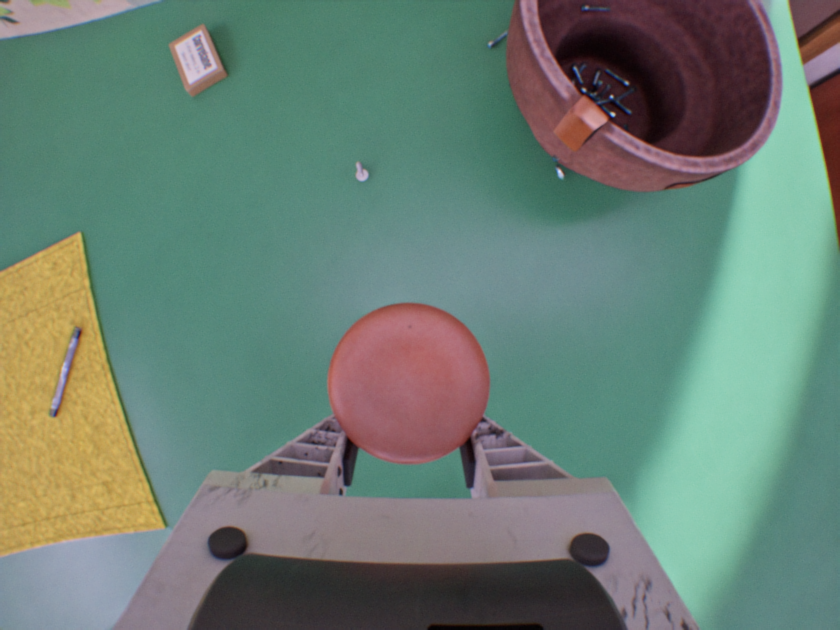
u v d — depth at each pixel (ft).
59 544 1.758
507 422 1.841
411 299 1.825
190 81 1.711
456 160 1.830
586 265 1.852
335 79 1.809
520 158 1.840
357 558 0.196
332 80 1.809
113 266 1.773
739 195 1.882
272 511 0.224
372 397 0.381
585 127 1.178
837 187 3.795
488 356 1.837
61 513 1.747
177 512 1.787
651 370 1.865
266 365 1.803
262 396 1.803
